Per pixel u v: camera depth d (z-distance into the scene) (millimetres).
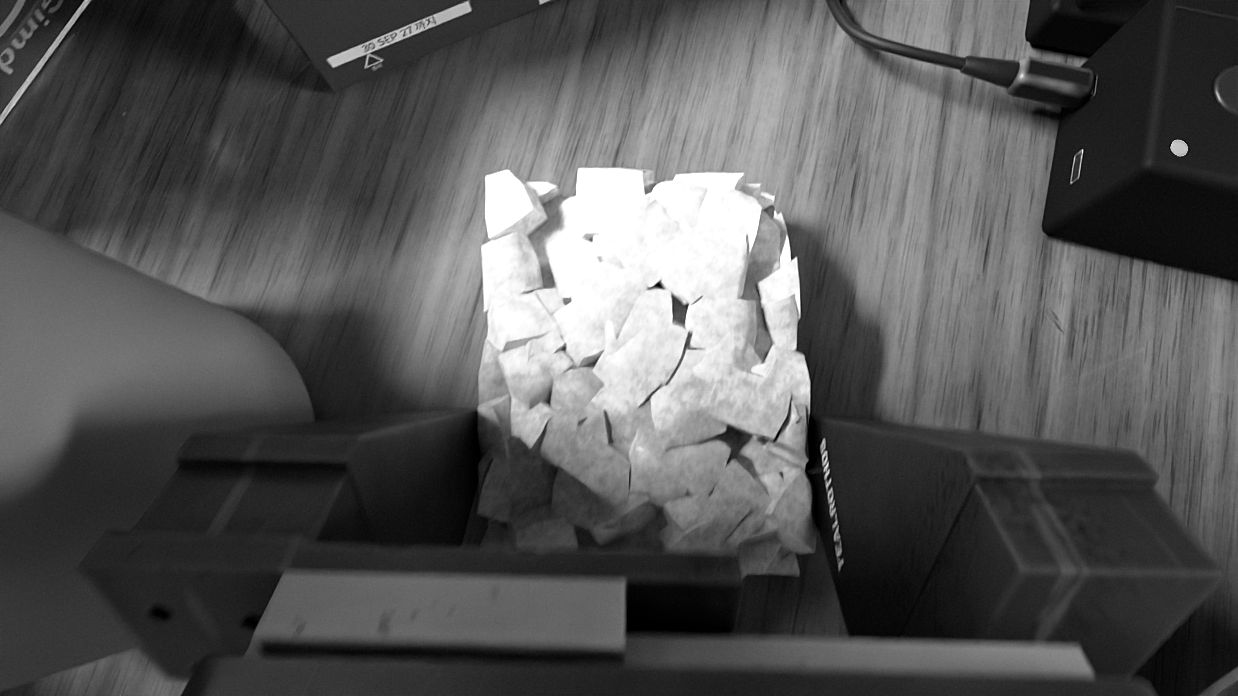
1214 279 207
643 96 227
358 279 218
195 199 226
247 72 235
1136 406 200
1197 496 194
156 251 223
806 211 217
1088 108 200
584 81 229
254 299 218
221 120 232
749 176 220
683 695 65
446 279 217
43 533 111
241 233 223
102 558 78
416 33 220
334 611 73
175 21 241
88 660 152
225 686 66
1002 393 202
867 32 213
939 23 229
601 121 226
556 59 232
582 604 73
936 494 103
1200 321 204
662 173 221
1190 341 203
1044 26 214
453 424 150
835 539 150
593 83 229
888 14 230
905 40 228
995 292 209
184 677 93
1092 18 207
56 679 196
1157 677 185
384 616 72
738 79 227
